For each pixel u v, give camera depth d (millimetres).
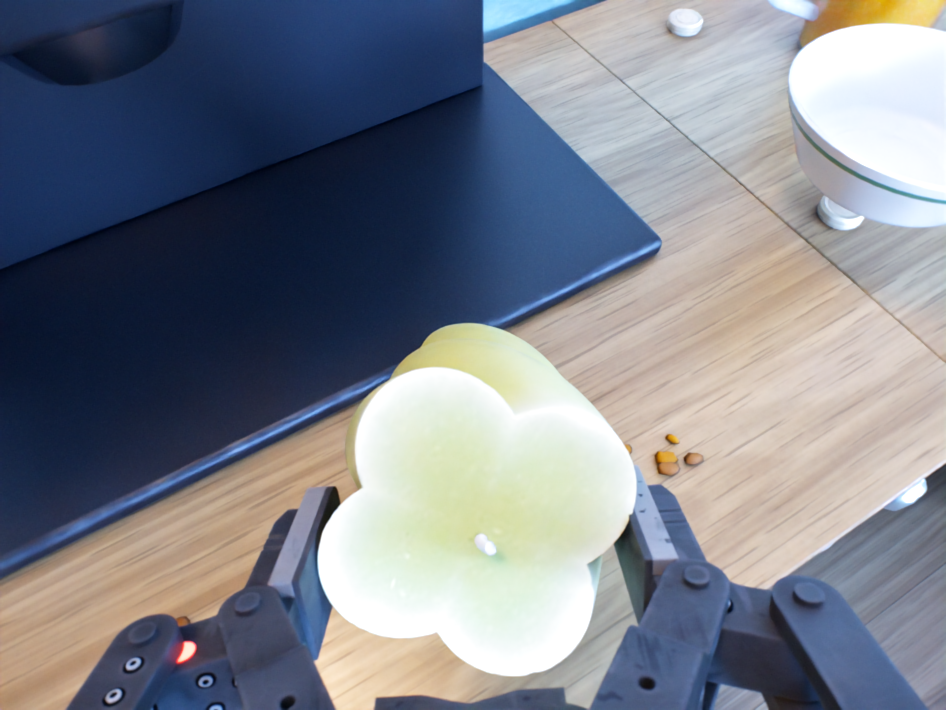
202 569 330
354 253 423
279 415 360
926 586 1123
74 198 411
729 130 505
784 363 389
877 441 360
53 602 323
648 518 139
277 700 97
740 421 369
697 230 448
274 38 400
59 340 391
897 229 445
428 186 456
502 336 239
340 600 144
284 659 104
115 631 315
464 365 172
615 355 395
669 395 379
